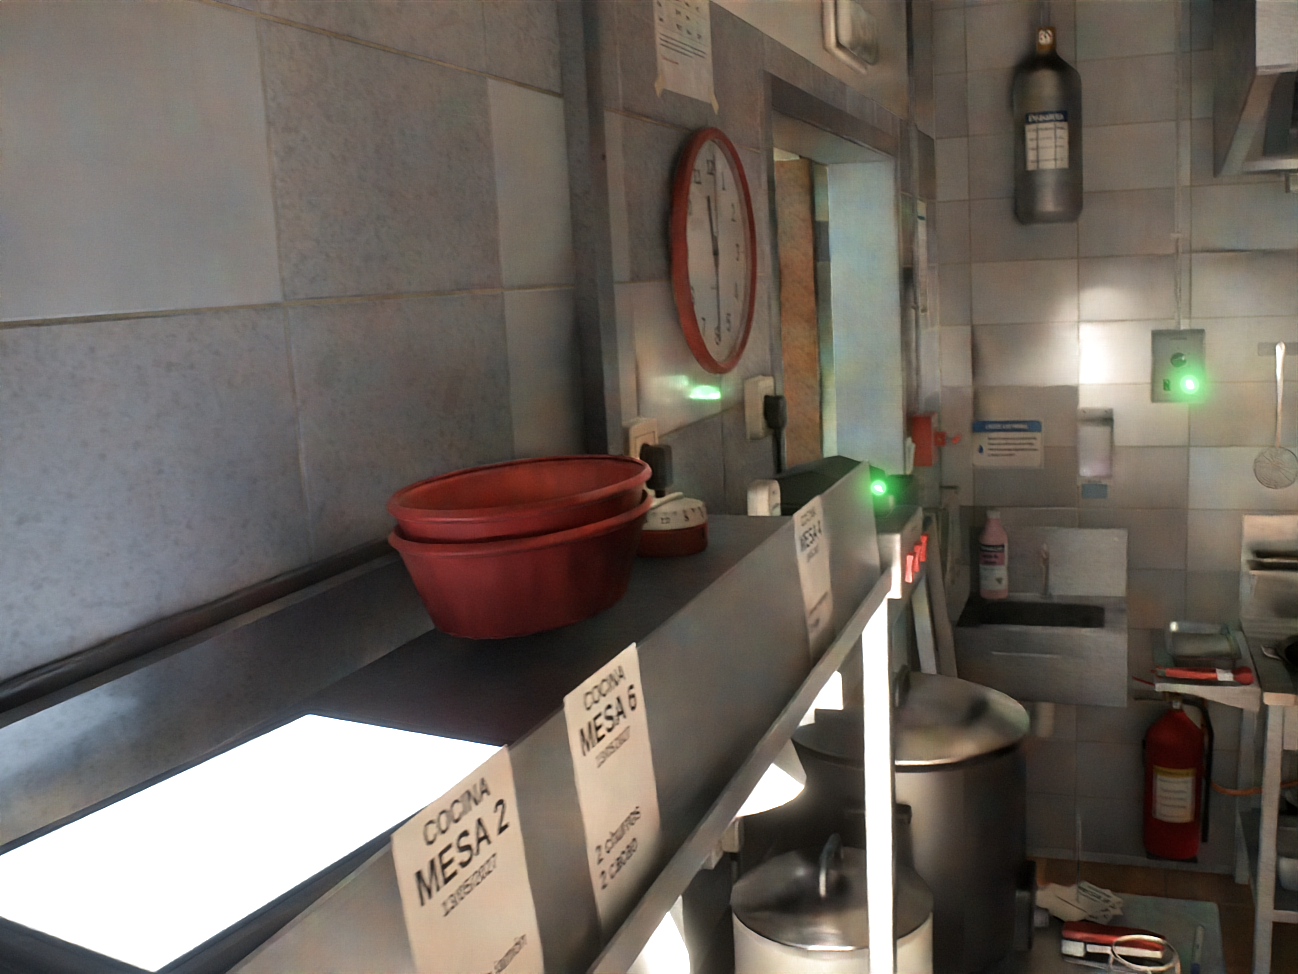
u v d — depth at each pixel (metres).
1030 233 3.468
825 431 3.784
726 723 0.634
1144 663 3.566
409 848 0.359
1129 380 3.445
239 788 0.566
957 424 3.637
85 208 0.623
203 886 0.471
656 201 1.402
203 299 0.708
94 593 0.632
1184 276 3.344
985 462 3.625
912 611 3.172
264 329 0.761
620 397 1.210
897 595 1.032
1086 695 3.247
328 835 0.512
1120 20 3.285
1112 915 1.701
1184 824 3.445
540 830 0.436
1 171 0.574
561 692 0.708
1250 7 2.307
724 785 0.624
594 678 0.487
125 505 0.653
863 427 2.988
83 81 0.620
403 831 0.357
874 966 1.208
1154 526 3.490
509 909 0.410
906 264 3.045
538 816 0.436
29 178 0.589
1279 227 3.238
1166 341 3.330
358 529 0.857
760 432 1.738
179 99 0.686
